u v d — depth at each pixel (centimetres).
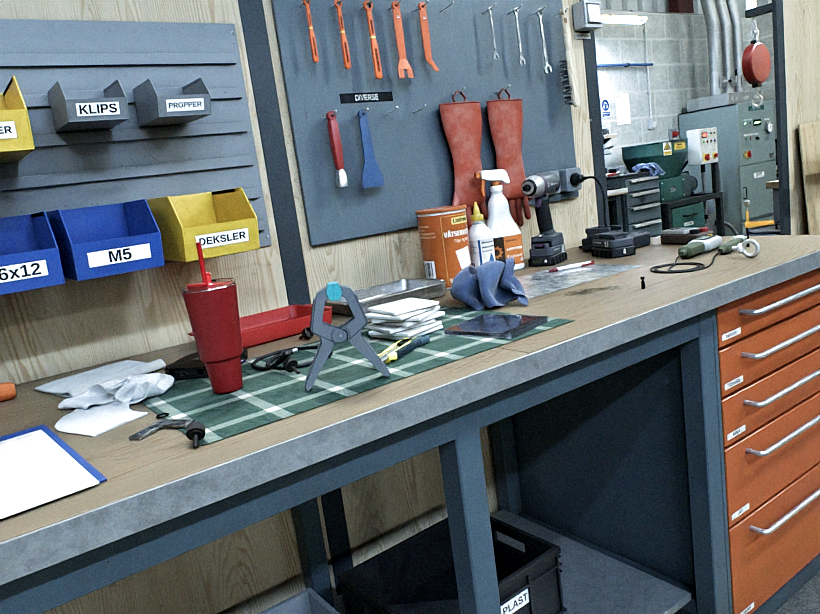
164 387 108.9
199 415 94.1
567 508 188.2
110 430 93.4
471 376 96.5
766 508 159.2
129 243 119.0
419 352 112.0
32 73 128.7
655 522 164.1
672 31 688.4
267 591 165.2
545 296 145.3
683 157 612.1
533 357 103.6
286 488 86.2
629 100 656.2
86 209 134.4
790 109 296.6
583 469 180.0
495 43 194.0
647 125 674.9
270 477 79.4
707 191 692.3
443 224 167.8
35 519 67.6
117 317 141.0
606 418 169.8
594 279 156.7
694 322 136.9
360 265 174.4
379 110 173.0
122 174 138.4
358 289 174.6
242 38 152.6
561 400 181.3
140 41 139.5
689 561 158.4
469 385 96.4
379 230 175.4
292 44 158.1
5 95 122.9
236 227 130.1
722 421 145.9
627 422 164.6
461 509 104.7
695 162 620.5
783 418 161.1
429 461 191.9
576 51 215.8
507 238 186.0
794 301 160.5
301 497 87.5
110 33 136.1
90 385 116.3
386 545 185.1
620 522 173.3
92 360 138.8
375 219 174.4
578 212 221.3
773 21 286.0
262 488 84.3
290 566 168.4
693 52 711.7
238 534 159.8
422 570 163.3
